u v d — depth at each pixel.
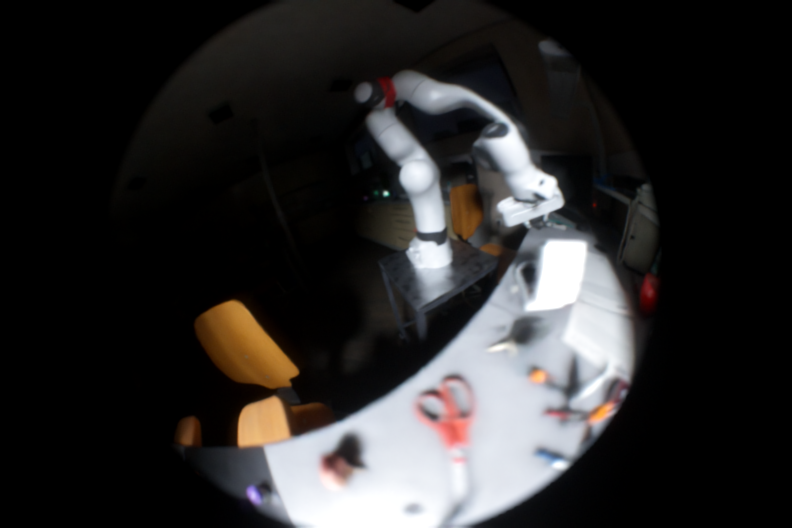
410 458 0.075
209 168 1.281
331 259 2.864
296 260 2.413
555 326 0.138
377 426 0.124
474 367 0.163
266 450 0.063
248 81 0.392
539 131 0.496
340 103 1.604
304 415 0.310
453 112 1.179
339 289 1.904
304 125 1.923
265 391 0.747
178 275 2.015
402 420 0.127
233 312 0.278
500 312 0.224
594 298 0.101
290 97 1.005
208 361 0.928
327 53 0.491
